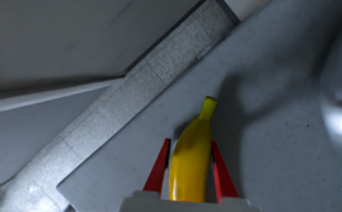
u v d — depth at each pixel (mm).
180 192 178
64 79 551
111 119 1148
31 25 295
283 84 187
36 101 501
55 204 1261
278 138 196
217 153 175
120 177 213
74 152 1196
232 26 1026
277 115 192
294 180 201
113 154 209
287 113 191
